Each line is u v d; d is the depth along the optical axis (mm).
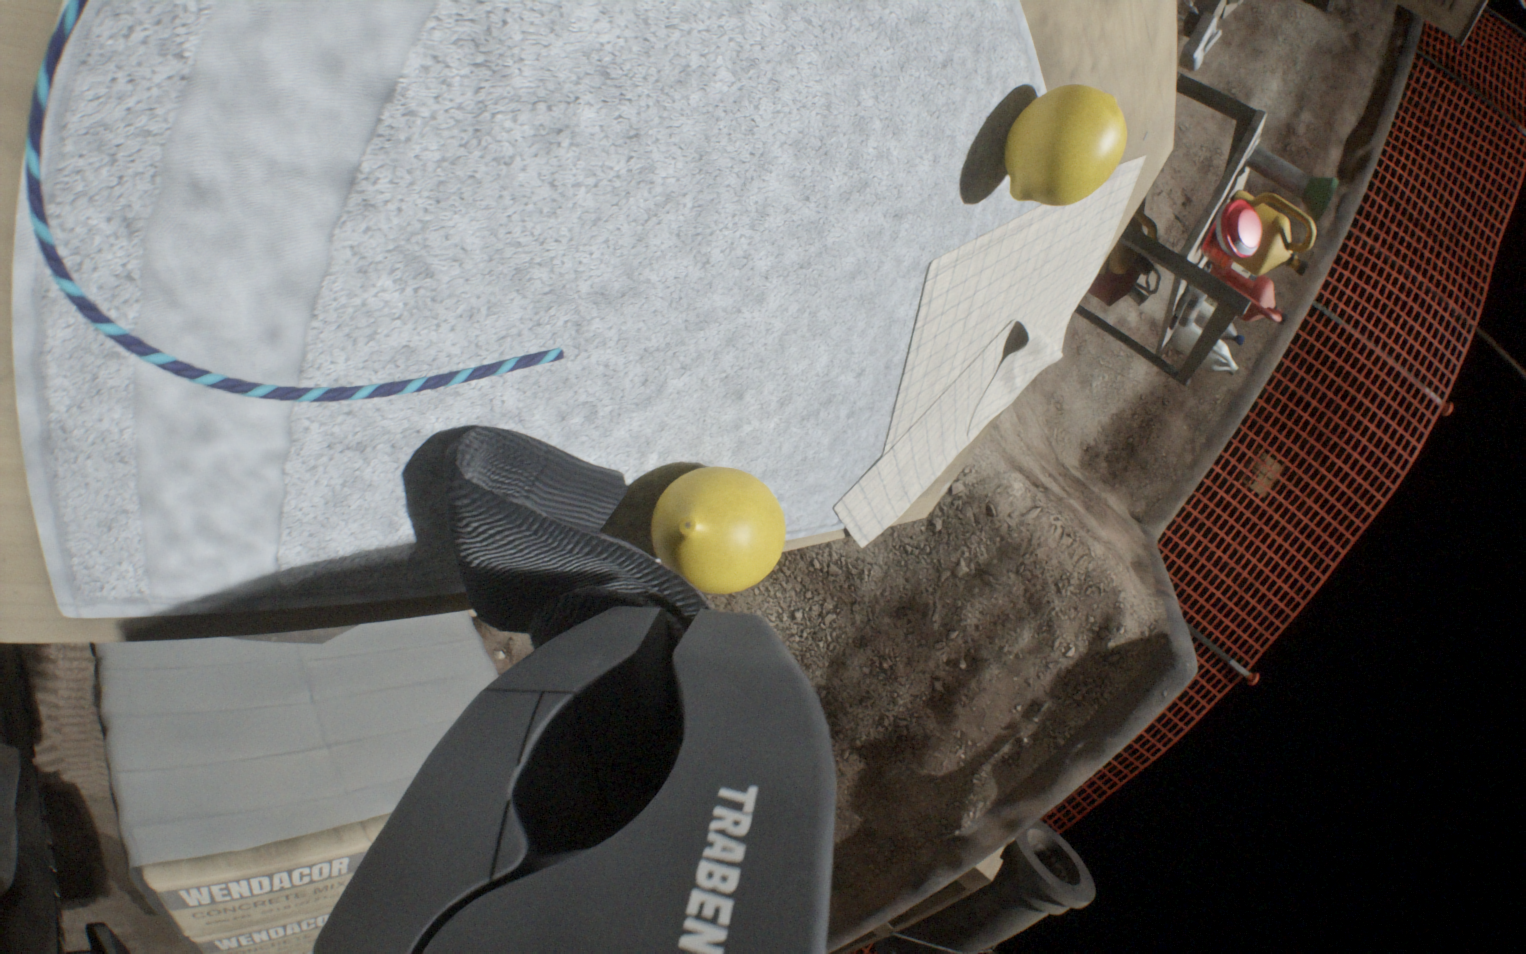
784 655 112
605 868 57
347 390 110
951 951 1308
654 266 165
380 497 136
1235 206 966
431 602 178
